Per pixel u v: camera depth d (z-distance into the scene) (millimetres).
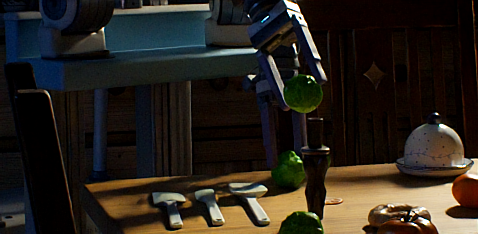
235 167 3570
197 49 2438
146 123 2599
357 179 2193
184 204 1994
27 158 1420
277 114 2384
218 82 3467
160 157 2598
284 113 2387
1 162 3386
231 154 3550
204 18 2567
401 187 2115
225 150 3544
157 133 2588
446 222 1841
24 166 1800
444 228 1802
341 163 2426
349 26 2434
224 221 1865
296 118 2163
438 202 1987
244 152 3559
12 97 1784
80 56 2224
